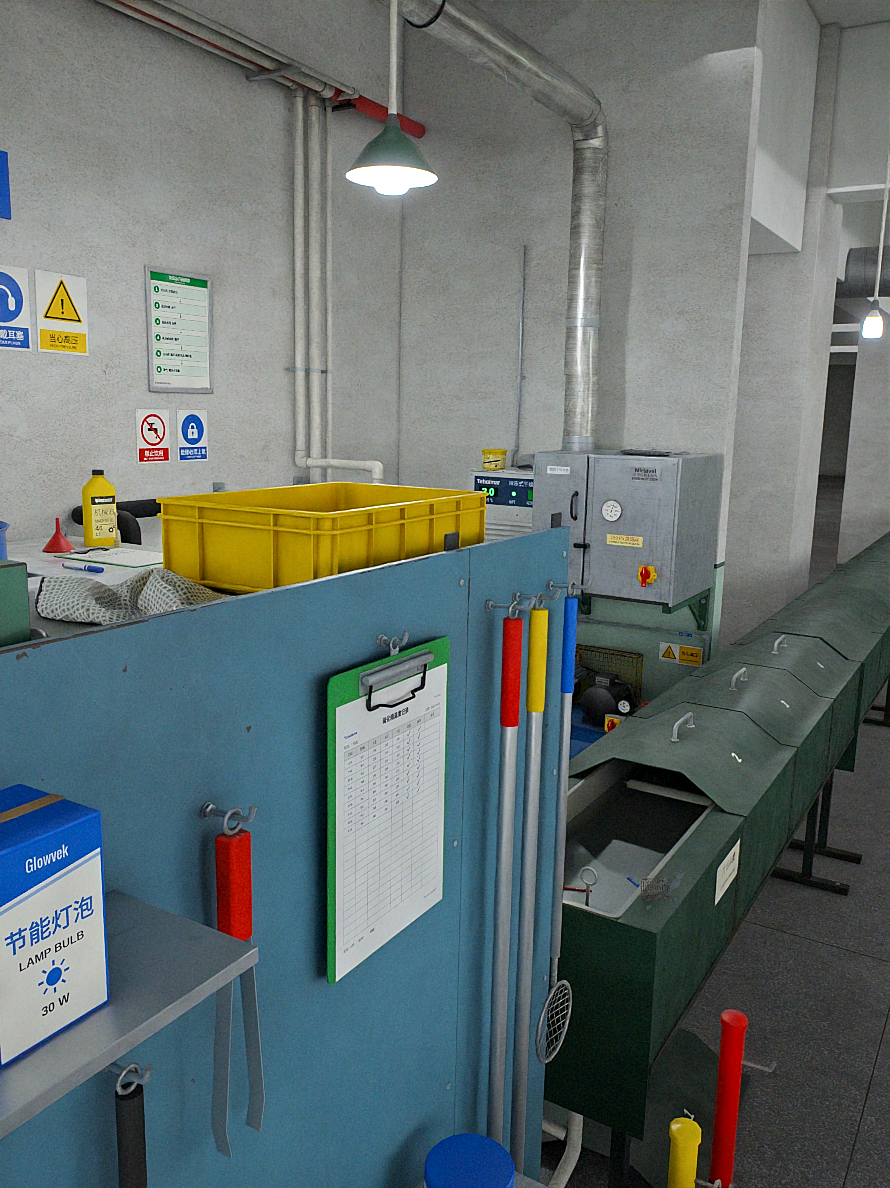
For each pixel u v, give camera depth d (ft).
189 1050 2.808
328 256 14.035
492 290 15.169
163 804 2.607
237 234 12.740
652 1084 8.433
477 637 4.027
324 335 14.498
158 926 2.321
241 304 12.949
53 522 10.842
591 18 13.742
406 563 3.498
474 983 4.384
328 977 3.265
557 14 13.988
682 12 13.094
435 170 15.377
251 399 13.322
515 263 14.900
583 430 13.379
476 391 15.579
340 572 3.699
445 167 15.278
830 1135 8.294
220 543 3.866
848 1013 9.998
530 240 14.716
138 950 2.217
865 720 19.531
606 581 12.874
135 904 2.420
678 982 6.434
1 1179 2.297
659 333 13.900
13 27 9.772
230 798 2.834
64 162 10.440
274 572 3.725
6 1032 1.813
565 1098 6.401
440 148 15.275
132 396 11.579
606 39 13.676
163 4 10.467
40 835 1.831
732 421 13.778
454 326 15.613
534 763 4.321
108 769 2.431
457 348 15.644
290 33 13.150
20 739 2.203
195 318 12.258
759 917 11.870
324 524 3.601
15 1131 2.316
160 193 11.587
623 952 6.013
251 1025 2.874
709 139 13.154
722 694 10.007
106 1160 2.579
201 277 12.245
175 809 2.647
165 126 11.536
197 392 12.411
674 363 13.852
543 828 4.860
